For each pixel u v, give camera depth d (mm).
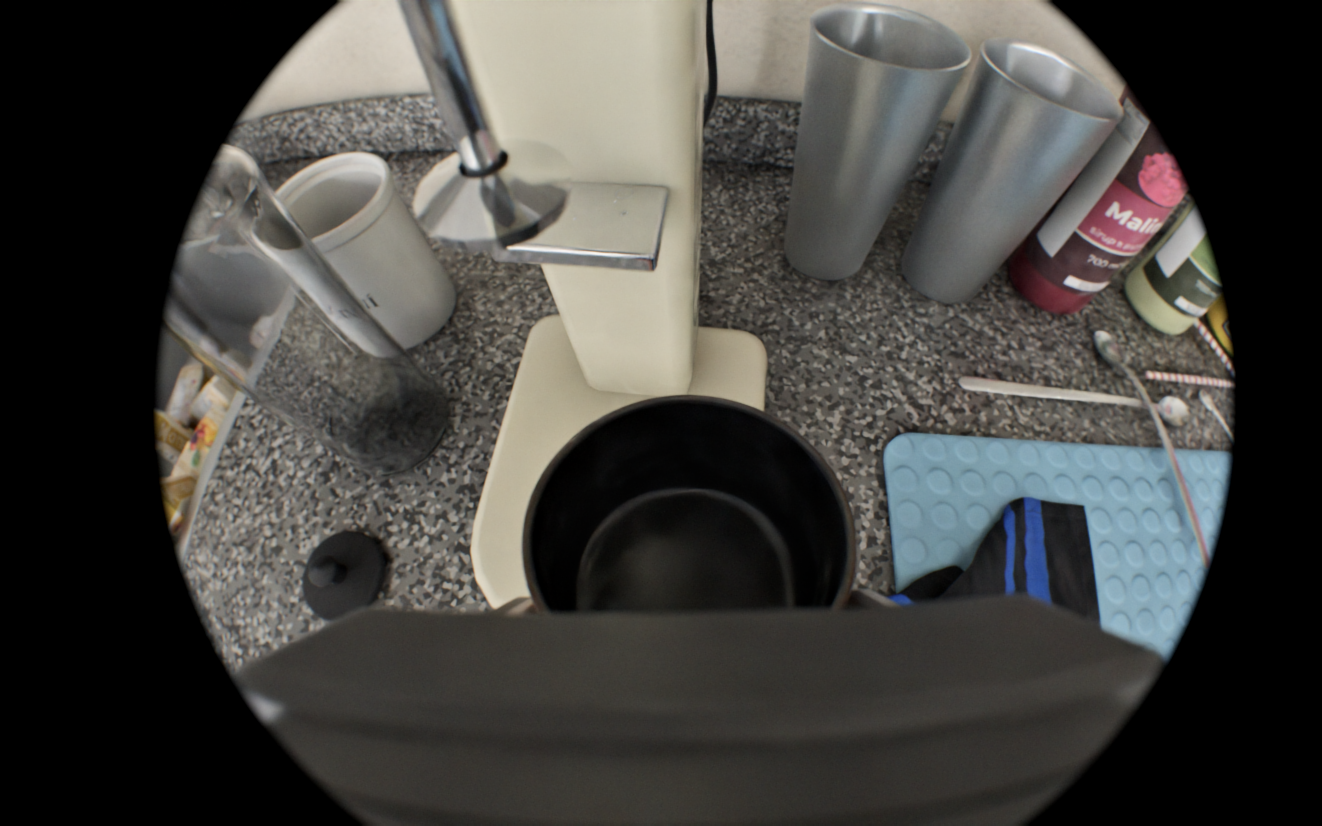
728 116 395
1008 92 216
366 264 264
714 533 163
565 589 143
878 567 266
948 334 344
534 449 262
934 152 398
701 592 149
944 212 299
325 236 235
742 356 292
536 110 128
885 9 251
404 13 56
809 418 310
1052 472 288
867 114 237
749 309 353
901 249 385
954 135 270
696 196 174
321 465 290
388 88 399
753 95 388
